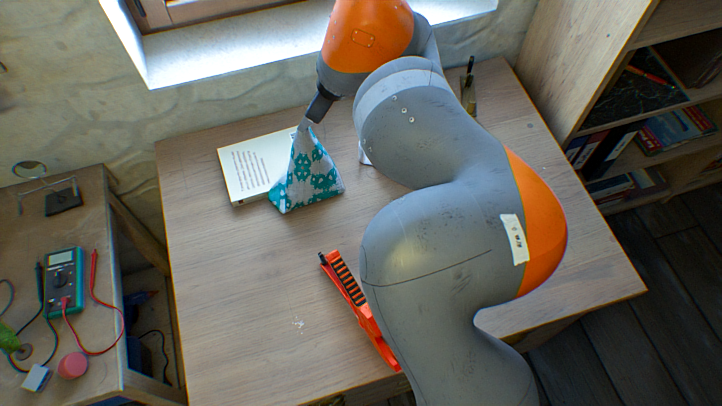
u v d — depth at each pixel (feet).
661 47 4.690
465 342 1.587
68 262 3.727
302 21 4.179
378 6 2.214
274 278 3.593
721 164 6.549
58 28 3.137
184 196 3.931
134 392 3.930
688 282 6.441
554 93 4.291
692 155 6.239
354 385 3.233
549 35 4.136
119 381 3.432
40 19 3.046
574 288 3.537
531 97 4.674
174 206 3.888
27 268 3.822
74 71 3.442
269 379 3.255
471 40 4.410
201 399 3.200
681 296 6.352
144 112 3.975
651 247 6.682
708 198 7.040
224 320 3.448
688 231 6.796
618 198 6.395
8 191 4.158
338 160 4.084
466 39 4.380
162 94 3.862
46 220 4.022
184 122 4.216
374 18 2.212
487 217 1.522
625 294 3.512
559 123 4.340
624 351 6.028
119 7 3.592
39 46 3.201
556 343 6.079
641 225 6.841
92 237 3.945
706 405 5.723
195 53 4.011
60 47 3.245
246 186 3.871
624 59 4.123
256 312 3.473
